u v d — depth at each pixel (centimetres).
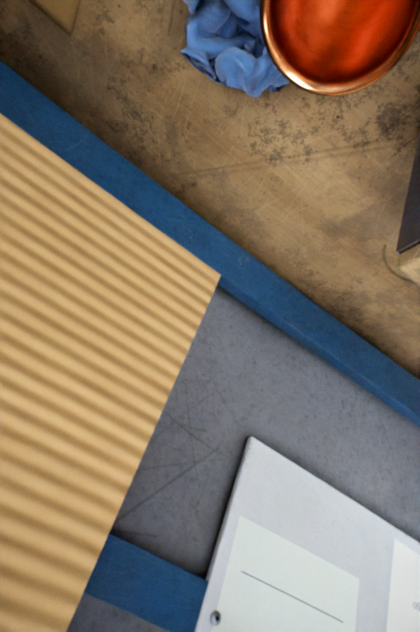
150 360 20.2
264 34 27.1
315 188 46.0
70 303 19.2
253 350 54.3
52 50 44.3
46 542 16.1
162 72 42.1
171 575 39.1
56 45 43.8
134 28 40.0
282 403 54.0
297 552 45.8
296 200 47.9
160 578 38.6
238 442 49.2
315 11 30.8
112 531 40.0
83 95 46.8
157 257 22.2
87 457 17.6
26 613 15.3
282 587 43.8
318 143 42.3
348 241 49.9
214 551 42.1
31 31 43.7
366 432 59.4
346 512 50.5
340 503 50.5
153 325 20.9
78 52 43.5
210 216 53.7
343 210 47.0
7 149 20.1
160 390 20.0
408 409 58.6
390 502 57.5
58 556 16.1
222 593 40.7
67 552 16.3
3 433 16.4
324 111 39.9
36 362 17.7
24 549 15.7
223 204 51.6
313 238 51.1
